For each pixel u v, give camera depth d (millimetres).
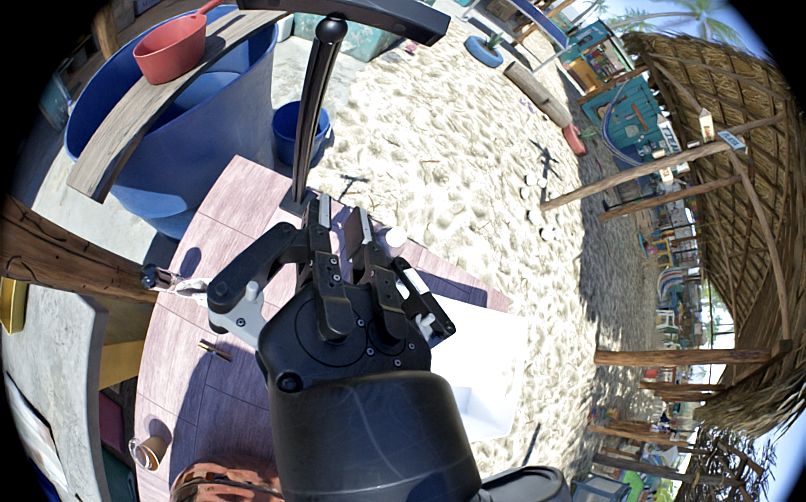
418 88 1586
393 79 1474
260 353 73
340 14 96
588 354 2337
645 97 2739
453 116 1716
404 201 1405
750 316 2652
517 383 456
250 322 77
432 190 1510
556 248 2163
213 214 350
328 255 107
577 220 2528
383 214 1332
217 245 353
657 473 1465
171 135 213
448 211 1550
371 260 134
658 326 5211
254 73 276
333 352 88
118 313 373
